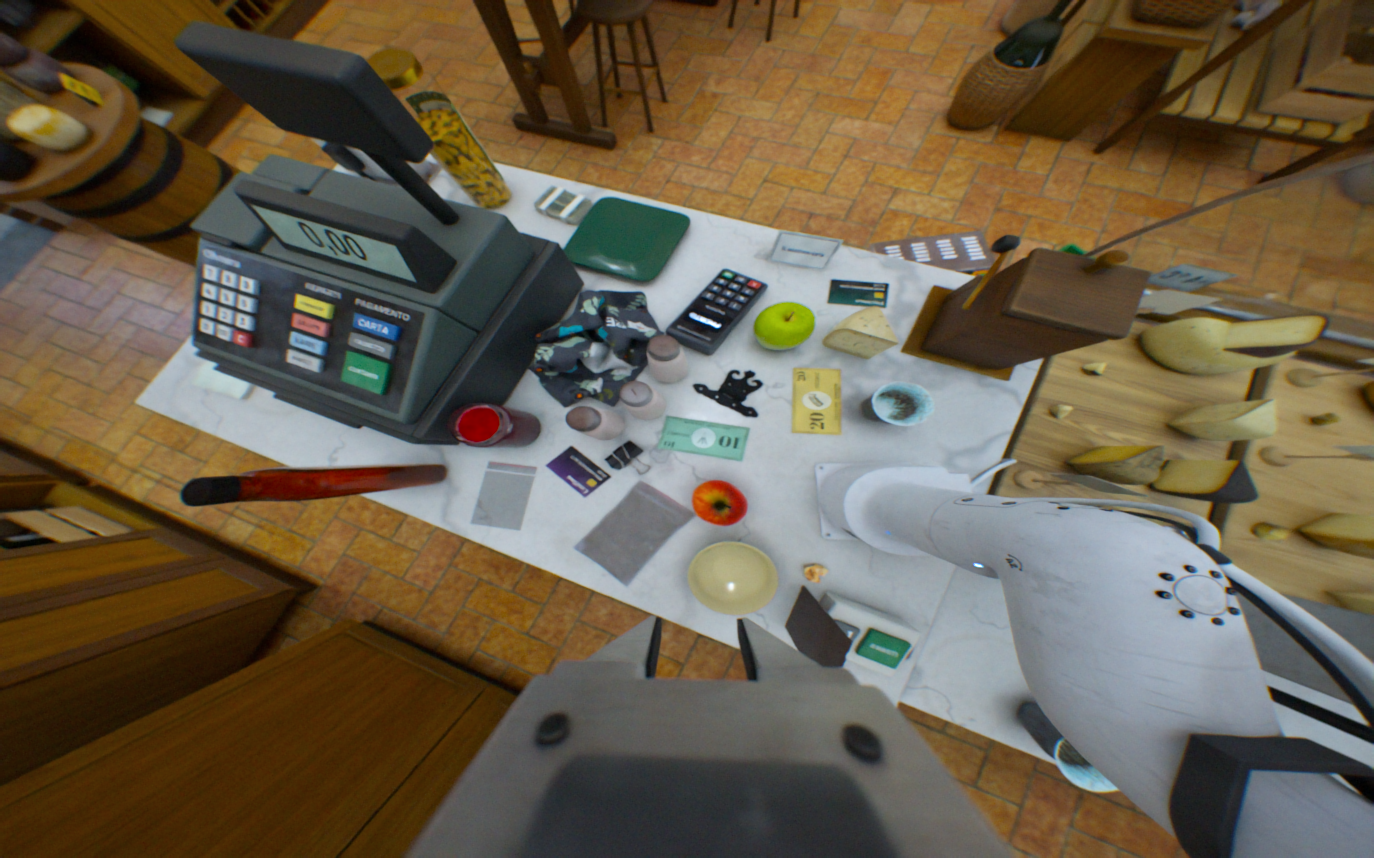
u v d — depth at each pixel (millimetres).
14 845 549
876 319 396
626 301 474
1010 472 501
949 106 1601
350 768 791
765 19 1790
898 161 1561
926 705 399
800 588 407
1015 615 189
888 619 371
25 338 1706
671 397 466
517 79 1474
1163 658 142
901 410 422
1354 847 106
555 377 461
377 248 291
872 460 431
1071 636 162
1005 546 193
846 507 352
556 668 87
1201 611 141
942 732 1117
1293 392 496
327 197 353
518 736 58
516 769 52
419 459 473
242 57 196
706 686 69
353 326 333
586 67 1810
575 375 467
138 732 731
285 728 825
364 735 866
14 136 856
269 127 1884
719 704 65
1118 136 1412
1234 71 1299
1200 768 127
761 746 55
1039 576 175
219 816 652
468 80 1853
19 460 1430
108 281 1743
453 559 1340
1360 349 502
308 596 1349
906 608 395
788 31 1762
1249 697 134
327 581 1355
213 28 201
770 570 389
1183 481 455
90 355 1657
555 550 436
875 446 434
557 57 1325
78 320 1706
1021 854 1040
